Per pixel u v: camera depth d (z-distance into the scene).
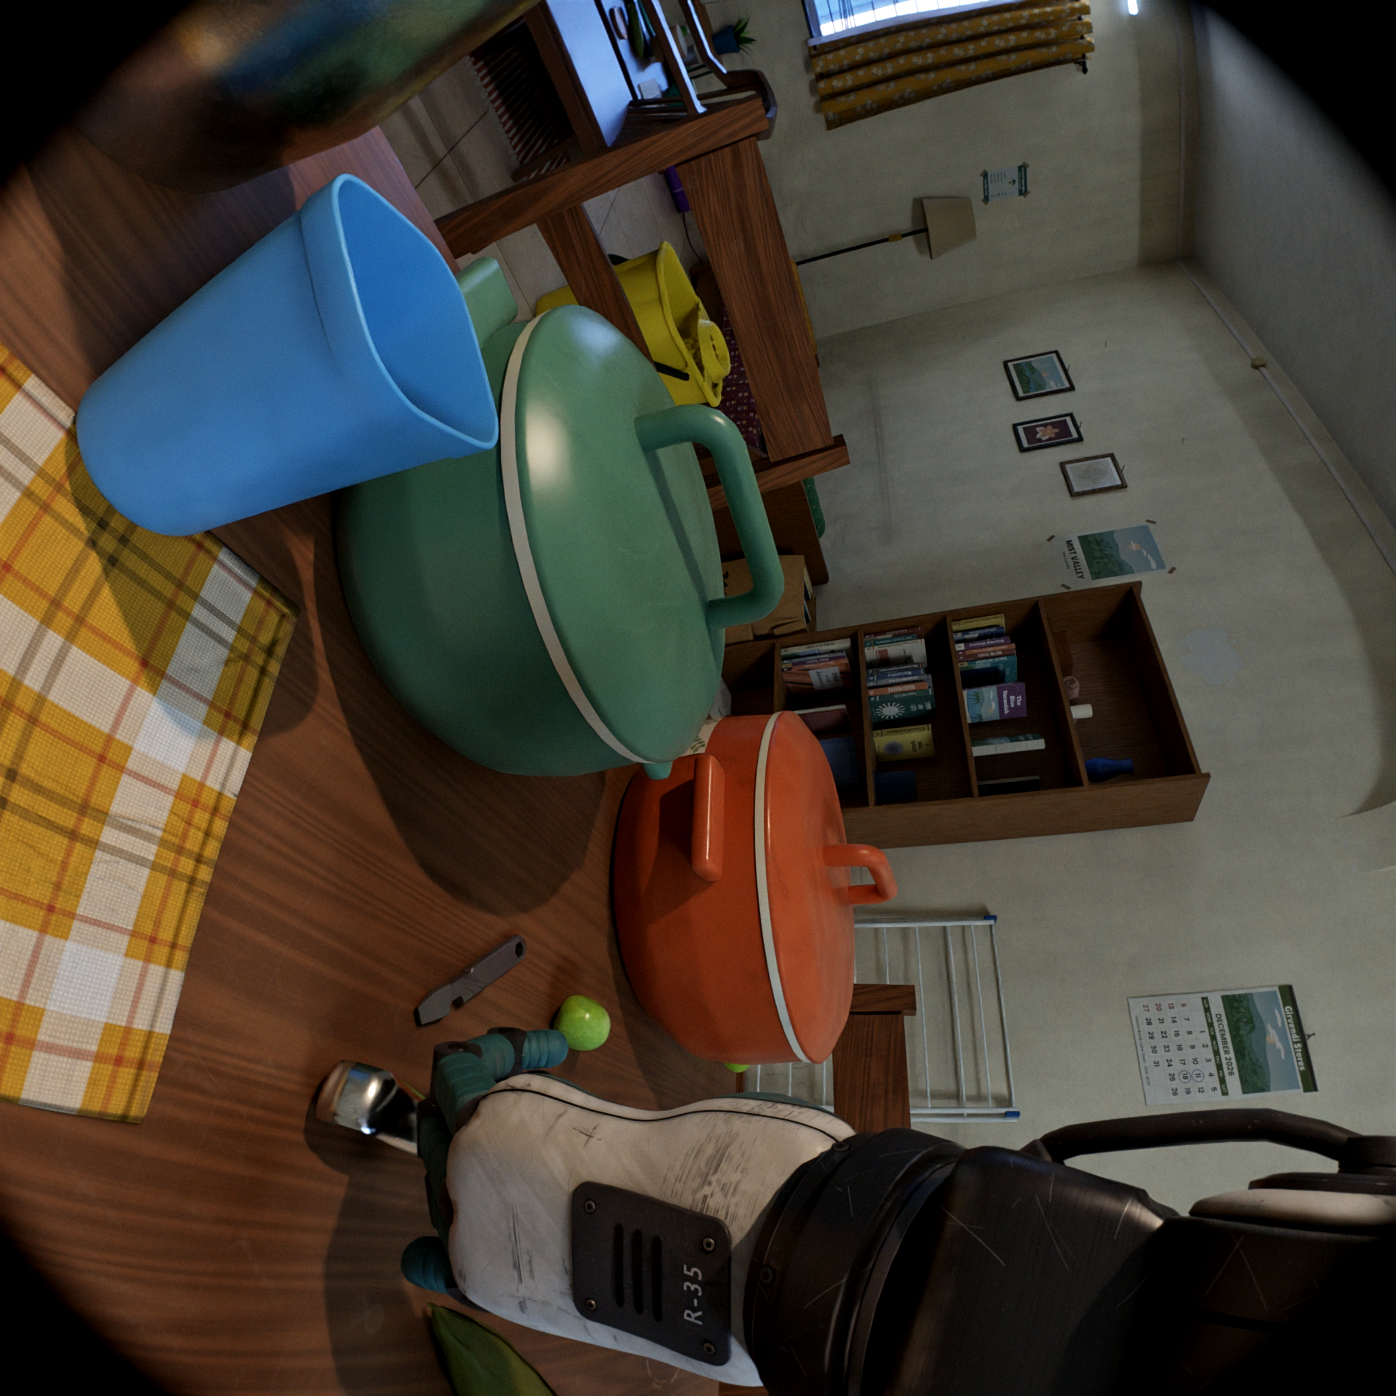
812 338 4.144
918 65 3.299
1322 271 2.705
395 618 0.255
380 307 0.209
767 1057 0.454
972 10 3.173
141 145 0.189
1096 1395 0.100
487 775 0.359
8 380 0.168
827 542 3.602
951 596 3.163
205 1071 0.201
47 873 0.167
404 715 0.309
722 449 0.282
